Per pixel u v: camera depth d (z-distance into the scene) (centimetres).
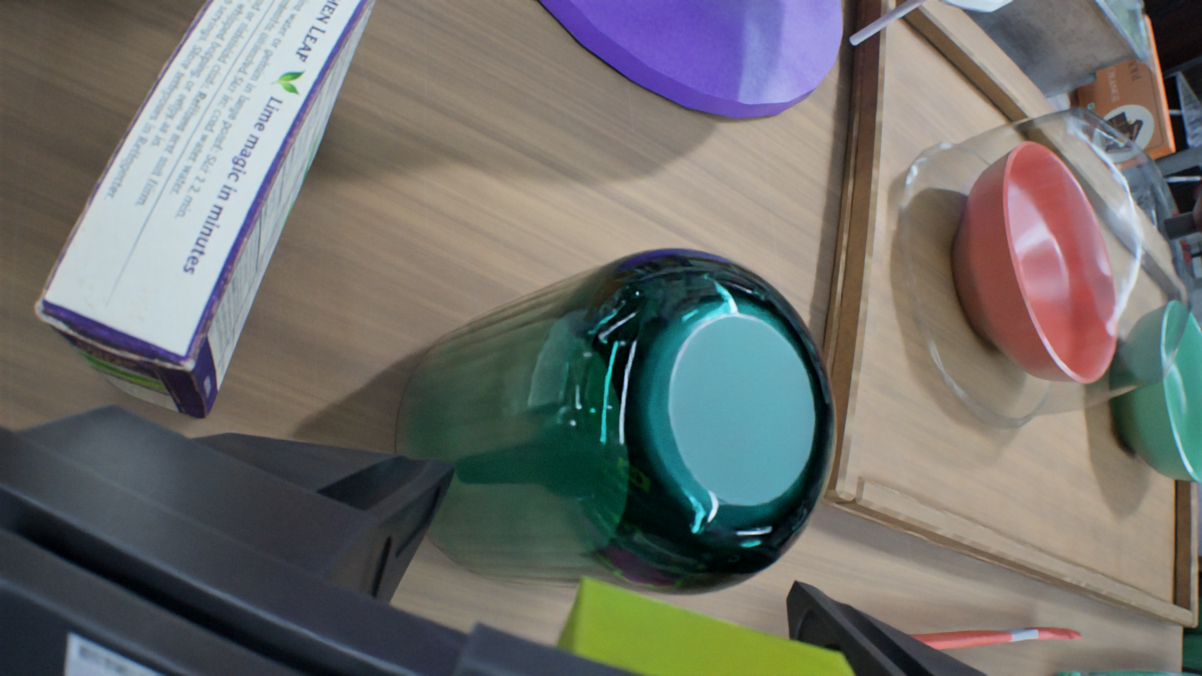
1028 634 28.2
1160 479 42.5
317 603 6.3
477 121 21.3
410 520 11.9
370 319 18.6
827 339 26.8
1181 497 43.3
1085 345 31.8
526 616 19.3
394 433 18.4
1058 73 47.1
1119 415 38.4
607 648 5.5
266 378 17.0
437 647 6.4
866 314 25.7
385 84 20.0
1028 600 32.0
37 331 14.3
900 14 23.6
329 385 17.8
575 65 23.6
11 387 13.8
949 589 28.7
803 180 28.3
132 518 6.2
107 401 14.9
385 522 9.4
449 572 18.4
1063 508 34.1
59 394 14.3
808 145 28.9
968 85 36.7
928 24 34.1
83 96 15.5
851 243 27.6
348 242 18.7
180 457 8.1
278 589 6.2
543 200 22.0
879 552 26.8
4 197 14.3
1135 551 38.6
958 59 35.6
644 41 23.7
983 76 36.2
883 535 27.0
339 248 18.5
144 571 5.8
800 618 14.1
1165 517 42.2
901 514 24.9
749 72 26.1
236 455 9.4
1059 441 34.8
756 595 23.4
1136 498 39.7
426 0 21.1
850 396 24.7
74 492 6.2
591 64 23.9
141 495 6.7
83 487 6.3
